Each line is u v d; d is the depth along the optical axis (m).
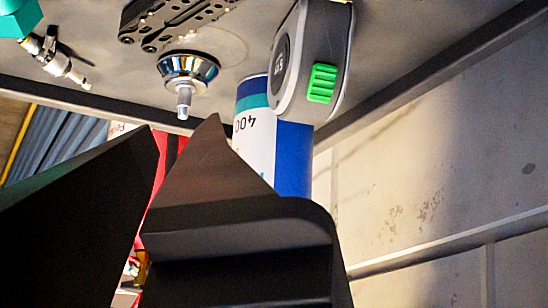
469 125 0.561
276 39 0.496
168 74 0.544
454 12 0.464
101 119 1.522
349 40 0.454
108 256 0.163
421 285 0.578
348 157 0.727
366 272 0.662
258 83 0.566
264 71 0.566
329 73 0.441
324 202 0.755
